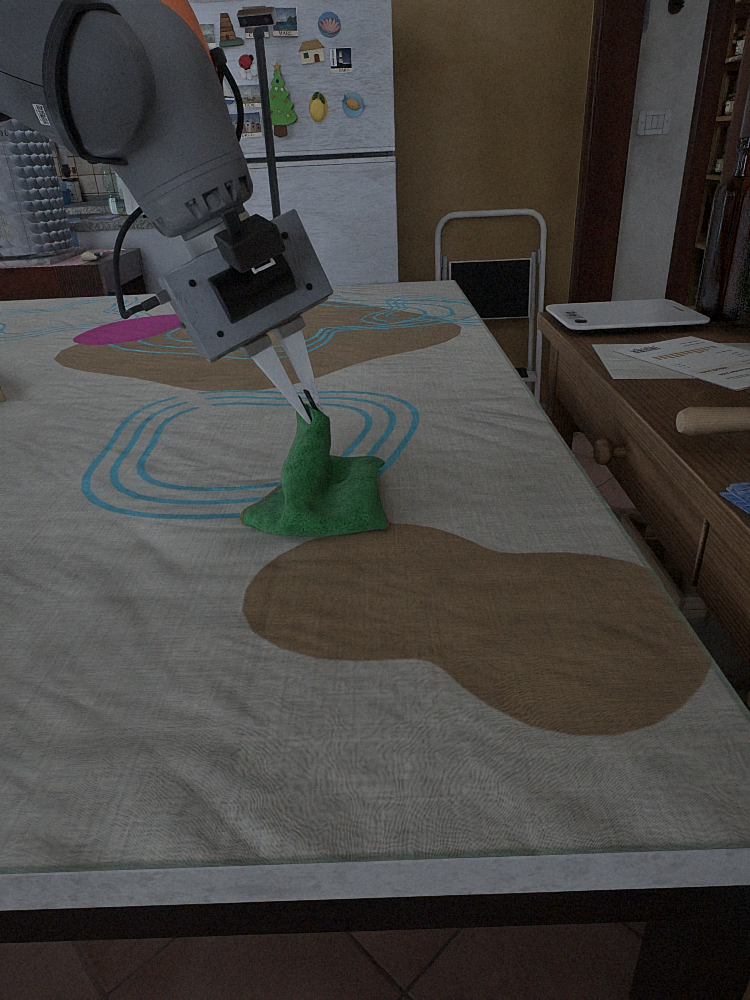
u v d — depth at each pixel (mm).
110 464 836
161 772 411
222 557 629
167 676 487
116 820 382
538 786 390
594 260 2486
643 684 459
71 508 733
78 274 2340
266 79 1633
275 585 584
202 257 594
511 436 860
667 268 2767
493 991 960
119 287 613
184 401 1043
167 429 937
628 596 548
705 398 773
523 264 2578
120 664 501
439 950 1012
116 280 614
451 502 707
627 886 364
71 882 359
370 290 1811
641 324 1027
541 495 712
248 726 441
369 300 1689
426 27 2287
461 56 2323
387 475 773
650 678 464
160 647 516
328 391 1056
